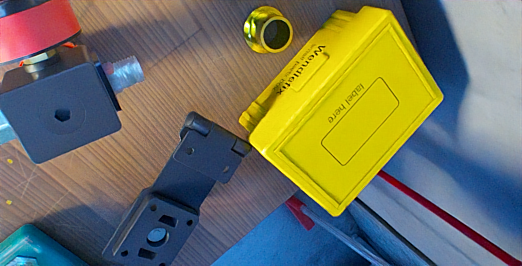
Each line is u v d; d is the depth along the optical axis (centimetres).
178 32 27.9
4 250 26.9
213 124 27.2
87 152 28.3
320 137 28.6
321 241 181.4
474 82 34.4
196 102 30.3
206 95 30.4
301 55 31.6
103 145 28.6
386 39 27.9
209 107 30.9
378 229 152.2
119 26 26.3
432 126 46.1
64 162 27.9
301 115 27.3
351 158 30.5
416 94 30.9
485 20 28.7
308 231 175.8
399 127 31.5
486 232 54.0
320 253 183.9
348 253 191.8
